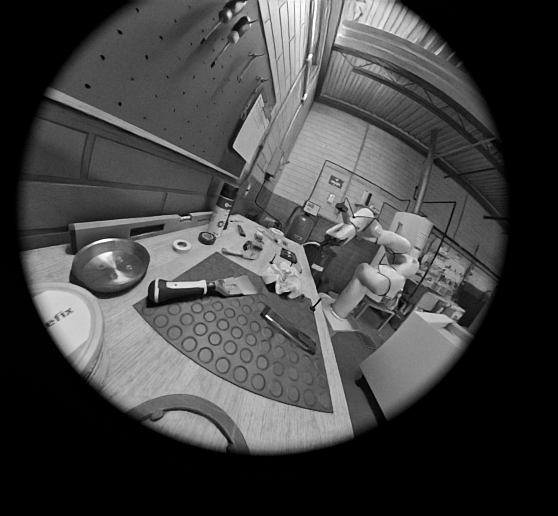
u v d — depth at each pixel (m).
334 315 0.449
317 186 1.918
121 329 0.082
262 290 0.292
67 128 0.072
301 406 0.070
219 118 0.345
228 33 0.177
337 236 0.438
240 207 0.999
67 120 0.068
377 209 1.693
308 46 0.559
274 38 0.319
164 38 0.102
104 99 0.092
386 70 0.797
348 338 0.938
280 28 0.303
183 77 0.179
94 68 0.059
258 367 0.114
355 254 1.795
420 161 1.431
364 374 0.465
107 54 0.061
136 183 0.224
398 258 0.468
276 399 0.077
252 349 0.139
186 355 0.097
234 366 0.107
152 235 0.278
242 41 0.221
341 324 0.405
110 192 0.173
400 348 0.403
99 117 0.097
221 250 0.384
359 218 0.457
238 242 0.517
